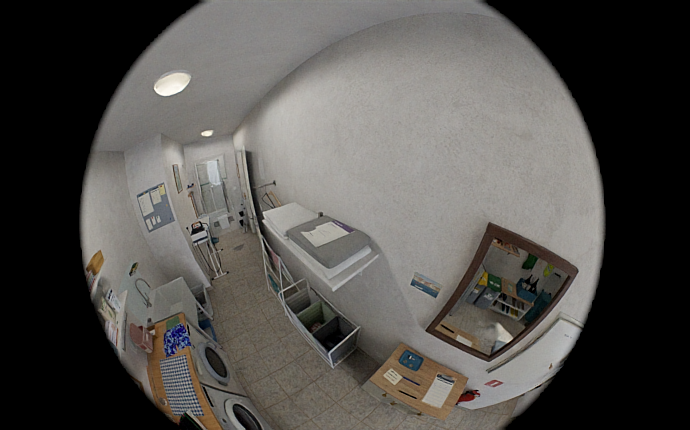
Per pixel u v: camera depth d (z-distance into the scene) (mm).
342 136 671
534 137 155
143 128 431
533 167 192
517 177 245
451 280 501
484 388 324
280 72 728
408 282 667
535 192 206
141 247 837
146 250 948
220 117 1390
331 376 1119
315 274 639
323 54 527
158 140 827
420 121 411
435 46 227
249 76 663
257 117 1383
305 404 794
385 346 999
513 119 189
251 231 3746
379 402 816
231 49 303
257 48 380
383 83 431
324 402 836
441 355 603
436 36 196
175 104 512
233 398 460
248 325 1566
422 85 344
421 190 502
